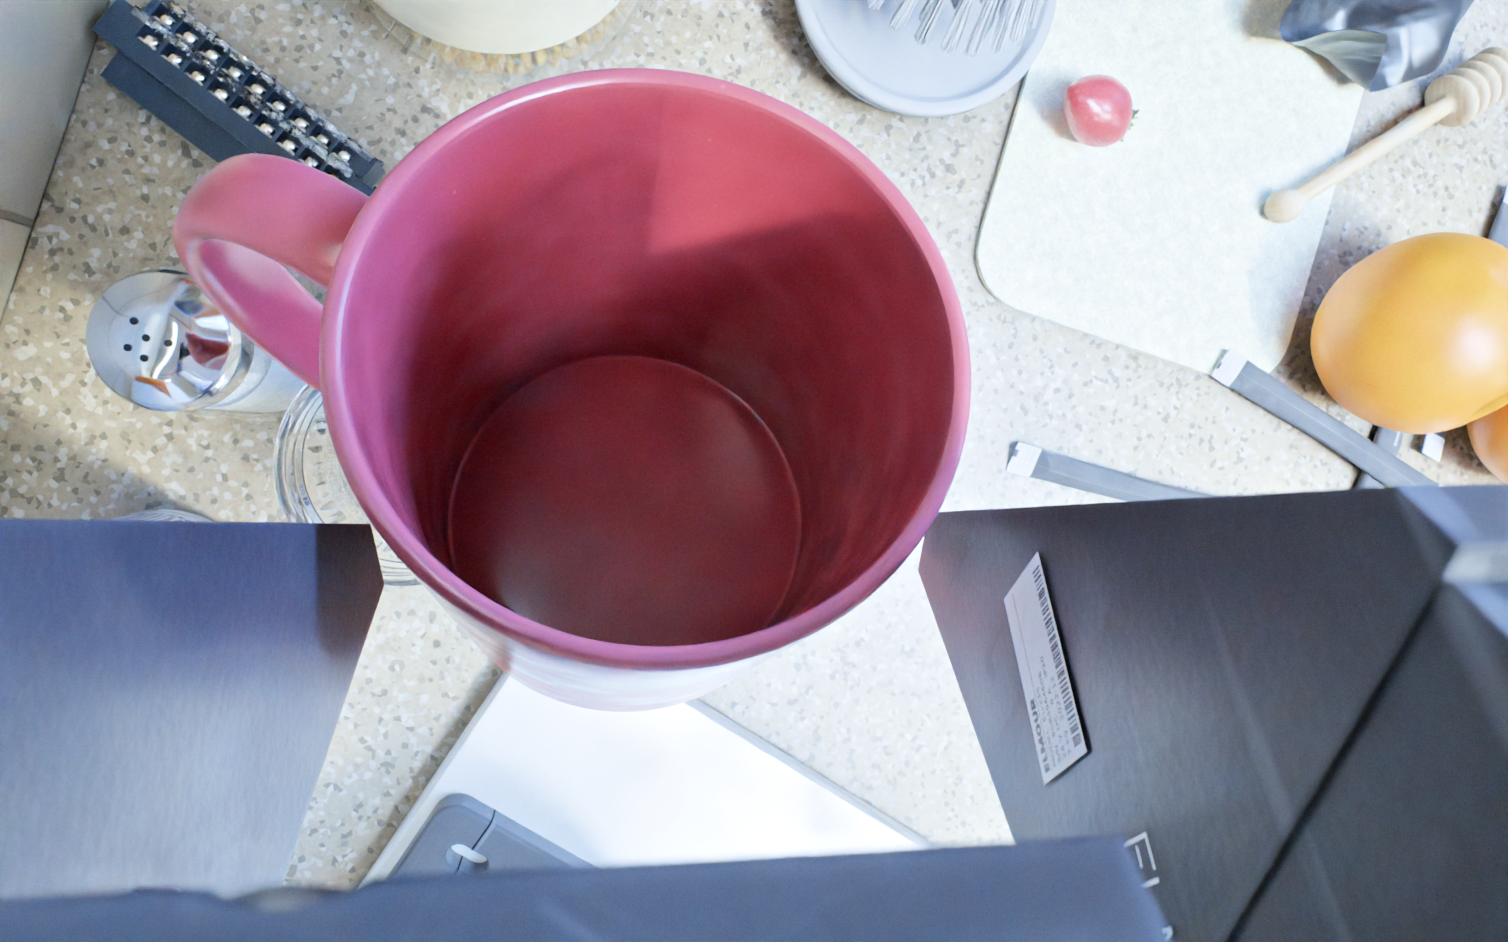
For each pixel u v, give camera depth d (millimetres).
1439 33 347
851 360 167
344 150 298
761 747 331
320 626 111
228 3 300
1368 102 373
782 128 137
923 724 354
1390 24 349
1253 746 63
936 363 134
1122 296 355
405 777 322
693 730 326
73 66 286
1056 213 349
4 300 291
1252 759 64
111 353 221
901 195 134
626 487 211
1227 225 361
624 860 324
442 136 124
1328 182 357
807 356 183
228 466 307
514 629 108
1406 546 50
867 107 338
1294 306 368
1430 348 314
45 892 61
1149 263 356
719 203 159
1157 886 76
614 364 219
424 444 171
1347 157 360
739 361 208
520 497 206
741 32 329
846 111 337
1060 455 352
